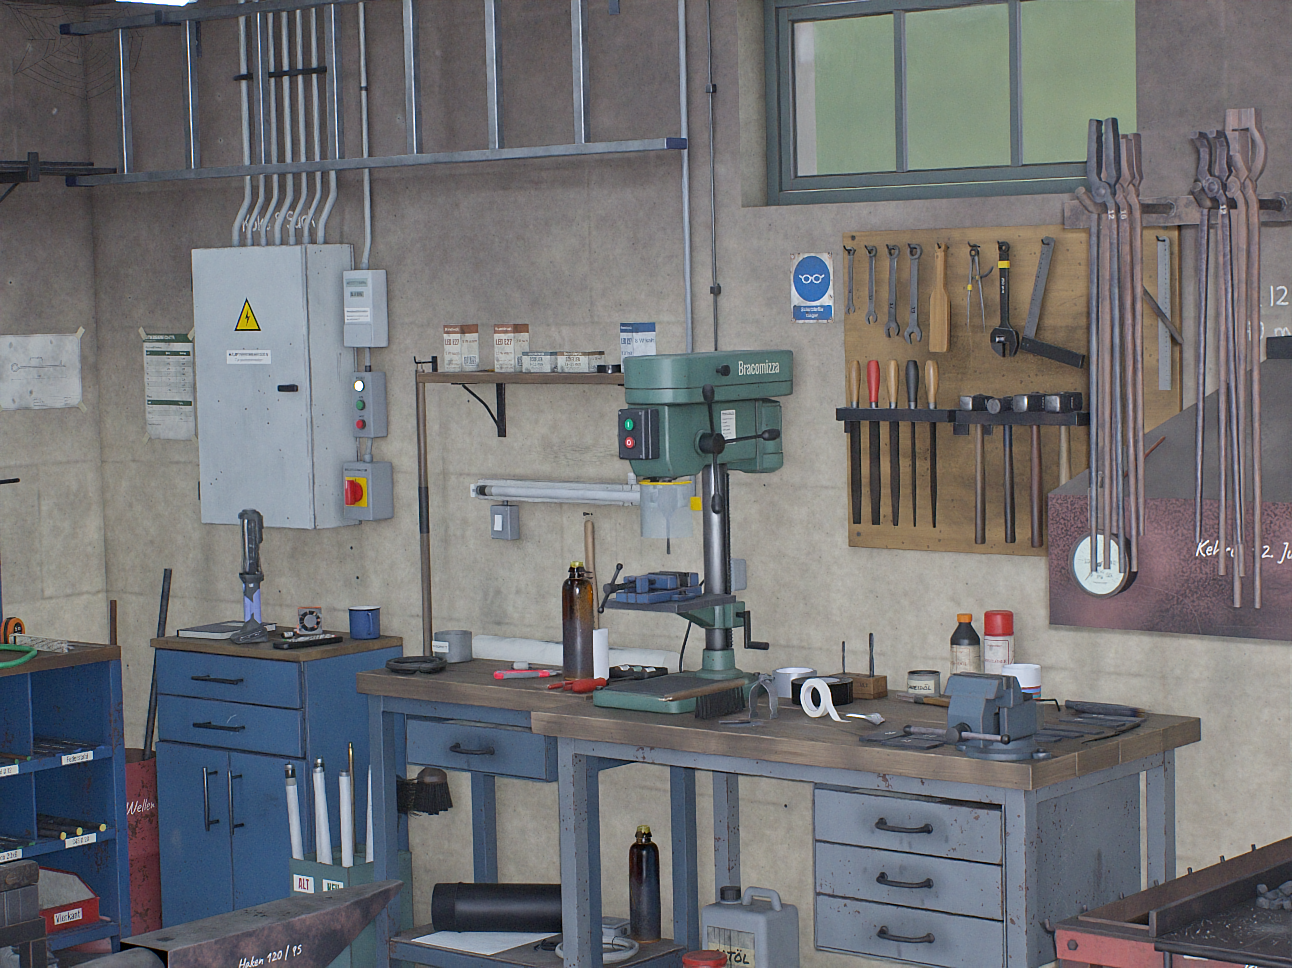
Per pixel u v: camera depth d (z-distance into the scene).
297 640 7.135
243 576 7.218
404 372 7.229
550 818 7.016
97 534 8.030
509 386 6.999
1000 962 5.423
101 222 7.955
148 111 7.792
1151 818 5.807
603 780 6.894
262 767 7.141
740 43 6.472
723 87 6.501
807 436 6.419
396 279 7.223
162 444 7.856
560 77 6.817
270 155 7.384
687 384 6.063
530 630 7.013
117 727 7.411
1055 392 5.969
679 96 6.586
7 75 7.739
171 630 7.890
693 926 6.682
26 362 7.816
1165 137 5.778
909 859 5.543
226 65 7.575
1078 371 5.929
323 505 7.254
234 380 7.367
